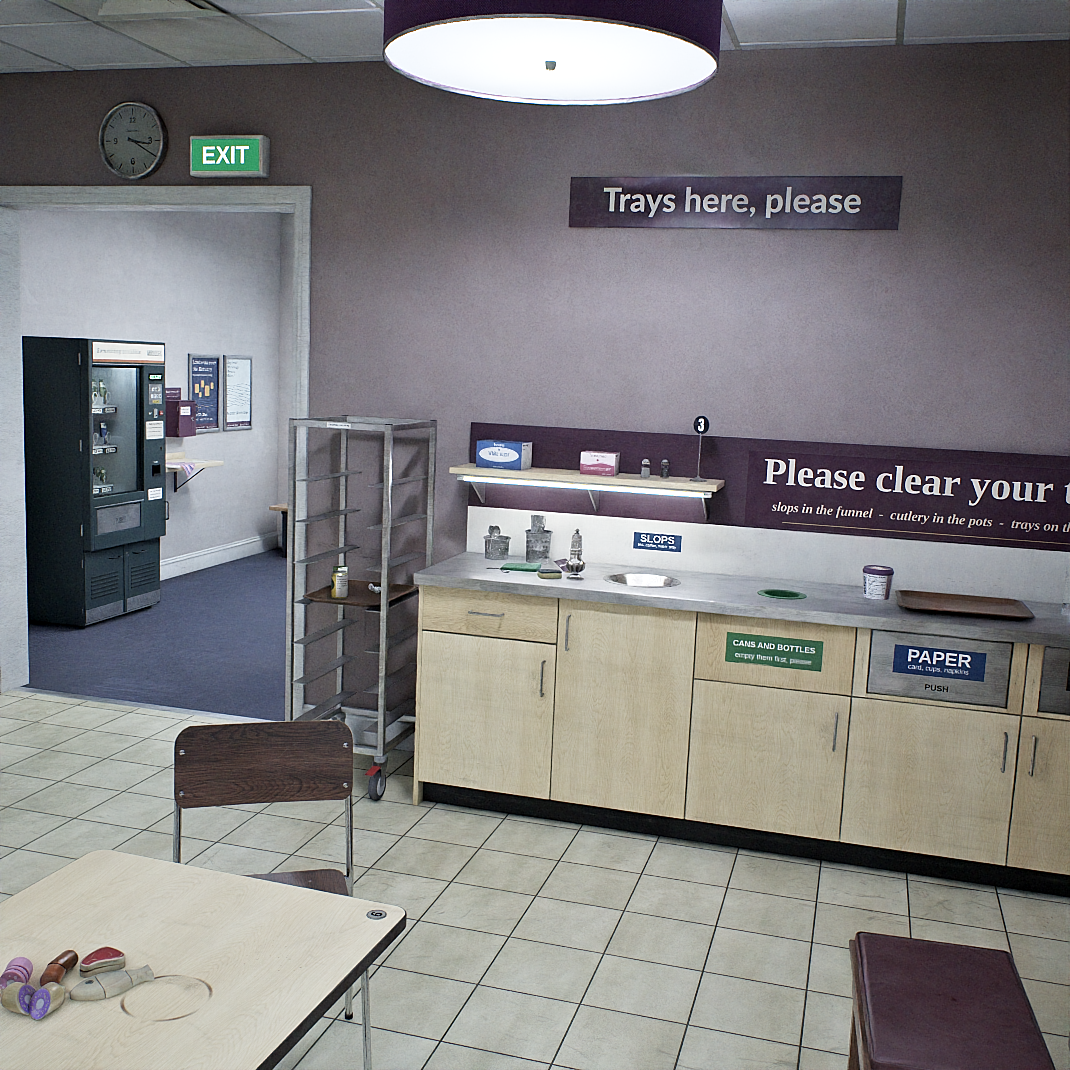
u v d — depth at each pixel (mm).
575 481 4644
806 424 4654
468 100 4866
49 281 7540
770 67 4523
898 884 4111
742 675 4222
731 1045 3080
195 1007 1816
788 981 3419
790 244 4585
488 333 4968
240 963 1953
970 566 4509
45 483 7219
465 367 5016
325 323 5168
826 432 4637
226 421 9704
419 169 4961
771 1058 3029
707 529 4771
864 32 4240
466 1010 3193
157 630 7374
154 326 8672
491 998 3259
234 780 2926
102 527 7289
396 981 3327
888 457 4542
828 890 4039
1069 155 4277
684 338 4744
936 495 4510
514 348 4945
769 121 4549
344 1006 3187
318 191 5099
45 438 7178
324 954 1994
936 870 4178
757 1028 3166
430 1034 3072
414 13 2867
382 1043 3022
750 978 3427
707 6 2923
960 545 4509
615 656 4344
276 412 10553
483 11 2748
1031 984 3461
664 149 4672
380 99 4970
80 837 4212
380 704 4656
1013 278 4380
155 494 7798
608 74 3271
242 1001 1839
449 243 4966
